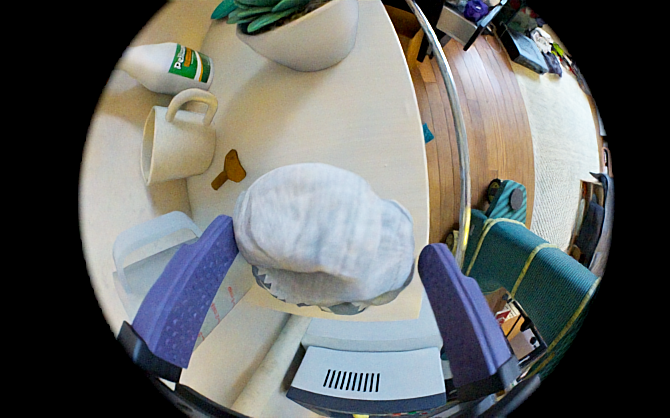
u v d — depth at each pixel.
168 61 0.052
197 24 0.082
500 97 0.589
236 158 0.136
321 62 0.094
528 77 0.441
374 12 0.087
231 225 0.066
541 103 0.465
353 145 0.119
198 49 0.121
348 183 0.063
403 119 0.109
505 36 0.338
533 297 0.197
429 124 0.742
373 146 0.117
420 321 0.336
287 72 0.115
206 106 0.138
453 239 0.733
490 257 0.478
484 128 0.671
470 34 0.275
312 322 0.387
